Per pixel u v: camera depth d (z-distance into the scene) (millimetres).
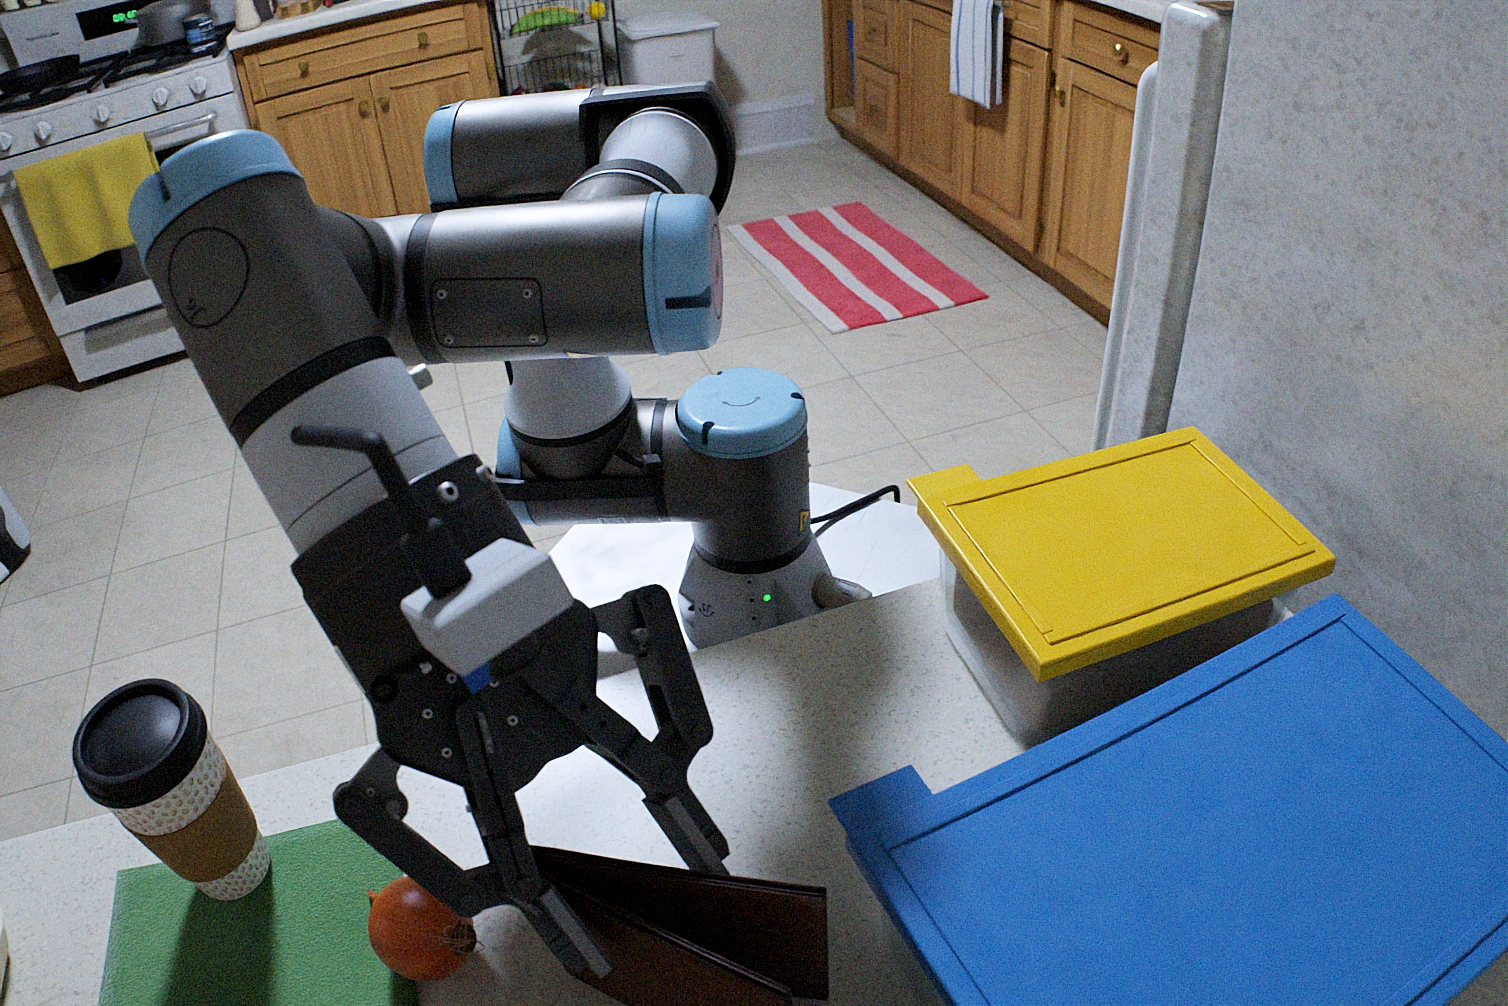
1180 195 627
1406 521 515
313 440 267
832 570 828
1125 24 2043
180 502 2178
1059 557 472
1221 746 380
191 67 2268
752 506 702
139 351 2652
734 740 495
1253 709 393
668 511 708
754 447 672
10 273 2428
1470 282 431
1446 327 454
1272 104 522
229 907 411
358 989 383
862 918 415
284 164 299
